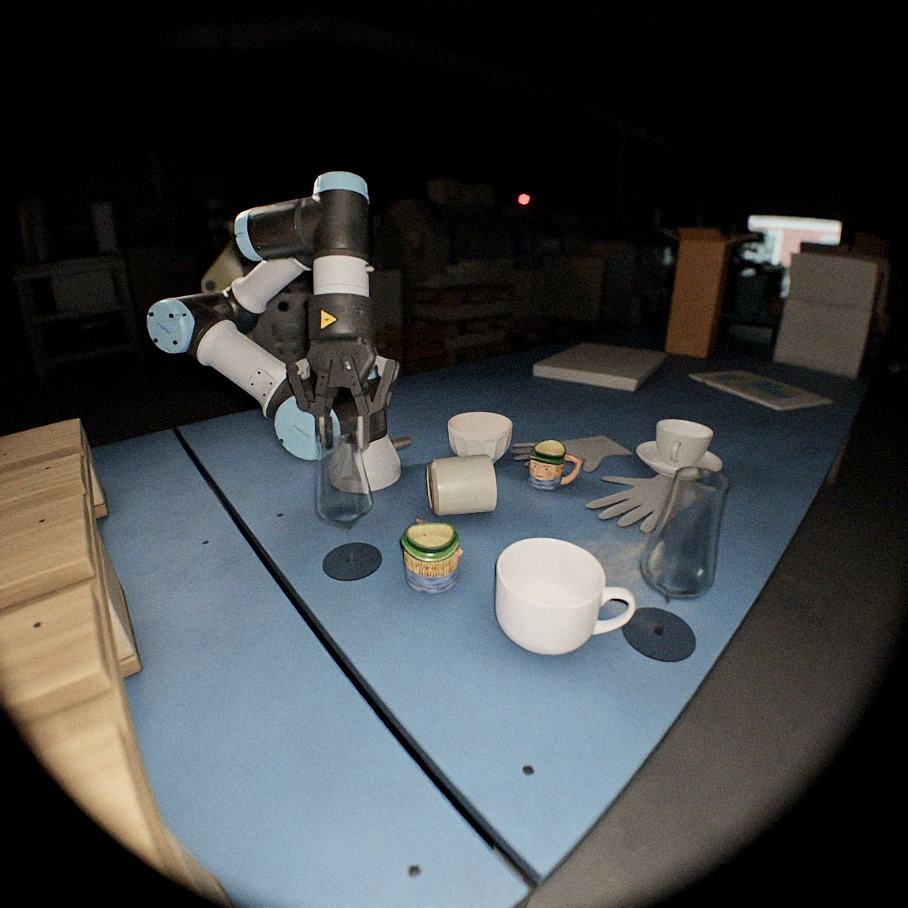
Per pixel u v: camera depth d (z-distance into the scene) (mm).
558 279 5562
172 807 285
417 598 502
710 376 1344
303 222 474
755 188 13411
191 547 593
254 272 638
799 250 3073
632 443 897
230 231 1286
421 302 3879
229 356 587
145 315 7148
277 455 870
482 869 257
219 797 298
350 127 11182
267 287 643
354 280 477
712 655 412
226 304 645
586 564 454
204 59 6108
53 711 226
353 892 243
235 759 327
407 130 10994
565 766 323
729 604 474
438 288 3686
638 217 16991
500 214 5479
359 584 525
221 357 588
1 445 571
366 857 265
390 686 397
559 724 357
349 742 346
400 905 236
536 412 1079
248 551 585
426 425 1009
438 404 1149
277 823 284
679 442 717
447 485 612
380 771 323
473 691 390
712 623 450
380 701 390
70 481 468
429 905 236
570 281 5446
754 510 651
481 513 664
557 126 11718
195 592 510
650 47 5807
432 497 618
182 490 742
